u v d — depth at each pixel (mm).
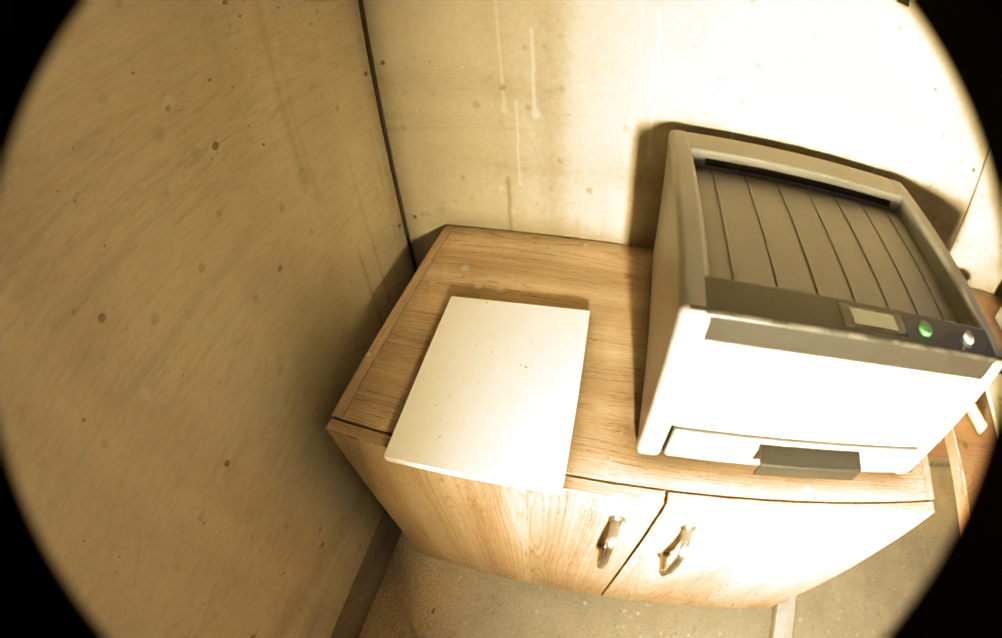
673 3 488
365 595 902
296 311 619
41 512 221
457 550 836
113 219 310
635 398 561
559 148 704
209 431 466
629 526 522
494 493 547
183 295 414
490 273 760
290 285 598
